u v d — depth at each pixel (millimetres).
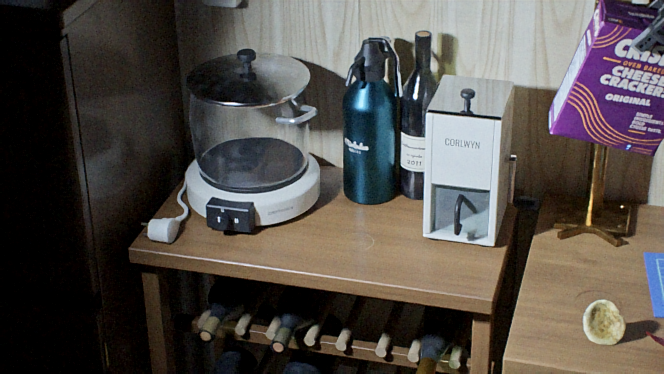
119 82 1993
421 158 2098
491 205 1959
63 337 2071
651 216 2088
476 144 1912
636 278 1925
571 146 2116
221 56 2119
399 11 2078
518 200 2013
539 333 1802
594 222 2049
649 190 2117
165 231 2004
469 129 1904
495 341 2302
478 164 1929
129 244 2113
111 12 1934
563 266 1956
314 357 2285
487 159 1921
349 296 2398
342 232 2052
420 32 2030
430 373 2011
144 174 2139
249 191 2045
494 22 2043
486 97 1939
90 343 2057
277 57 2095
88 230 1952
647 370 1726
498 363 2324
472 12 2045
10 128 1885
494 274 1938
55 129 1863
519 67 2070
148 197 2169
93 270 1989
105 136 1966
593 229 2036
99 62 1913
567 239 2026
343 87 2177
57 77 1816
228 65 2049
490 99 1932
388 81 2148
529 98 2093
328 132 2230
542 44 2040
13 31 1791
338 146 2239
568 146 2117
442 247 2008
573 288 1902
